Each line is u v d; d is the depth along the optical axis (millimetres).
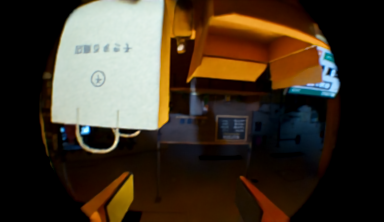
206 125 1825
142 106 218
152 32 217
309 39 170
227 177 2518
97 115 216
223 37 368
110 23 215
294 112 6686
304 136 6134
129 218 1484
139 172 2543
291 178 2375
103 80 216
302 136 6142
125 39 216
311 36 138
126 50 216
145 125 218
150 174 2505
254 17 125
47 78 1246
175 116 1782
